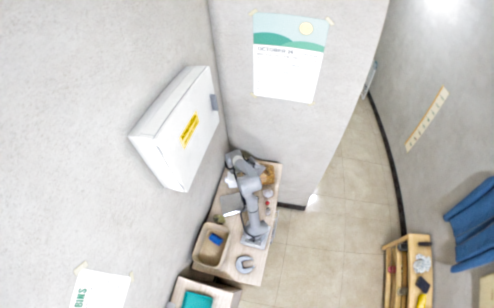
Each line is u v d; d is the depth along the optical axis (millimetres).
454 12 674
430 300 838
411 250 1129
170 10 419
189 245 883
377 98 2674
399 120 1996
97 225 337
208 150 958
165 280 663
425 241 1142
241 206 1087
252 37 701
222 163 1240
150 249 554
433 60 1201
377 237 1655
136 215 476
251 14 616
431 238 1137
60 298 211
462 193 873
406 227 1568
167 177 530
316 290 1442
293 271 1568
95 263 324
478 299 400
